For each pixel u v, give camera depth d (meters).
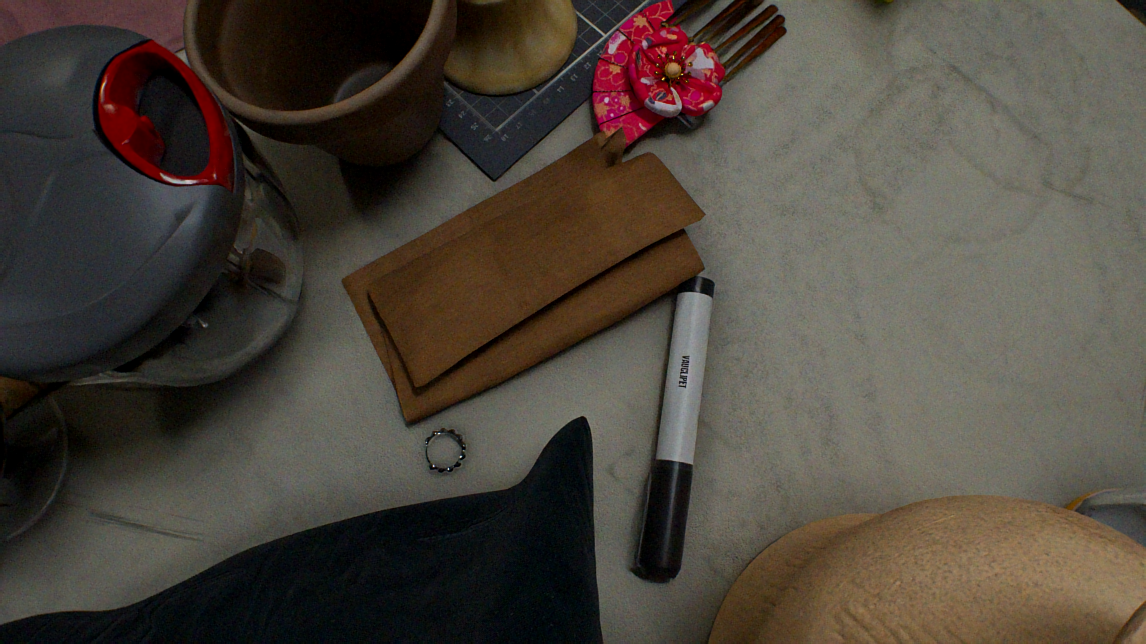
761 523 0.340
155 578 0.342
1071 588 0.173
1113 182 0.377
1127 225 0.371
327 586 0.262
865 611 0.190
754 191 0.382
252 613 0.252
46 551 0.347
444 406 0.350
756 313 0.365
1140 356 0.353
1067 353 0.355
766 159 0.386
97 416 0.363
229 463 0.355
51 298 0.230
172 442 0.358
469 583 0.254
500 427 0.355
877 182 0.381
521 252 0.344
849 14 0.407
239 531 0.347
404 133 0.350
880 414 0.351
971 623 0.172
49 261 0.230
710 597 0.332
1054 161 0.381
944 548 0.193
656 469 0.334
